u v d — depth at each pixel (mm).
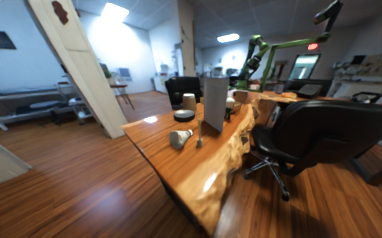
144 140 331
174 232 588
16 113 1616
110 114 1327
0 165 752
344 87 2434
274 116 1234
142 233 577
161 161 253
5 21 1460
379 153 1202
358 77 2767
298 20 3330
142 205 711
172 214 669
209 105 379
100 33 3316
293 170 552
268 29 4125
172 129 400
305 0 2400
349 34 3511
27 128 1618
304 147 465
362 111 298
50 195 726
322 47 4061
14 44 1596
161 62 4574
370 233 555
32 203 665
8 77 1641
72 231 559
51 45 824
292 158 637
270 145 742
